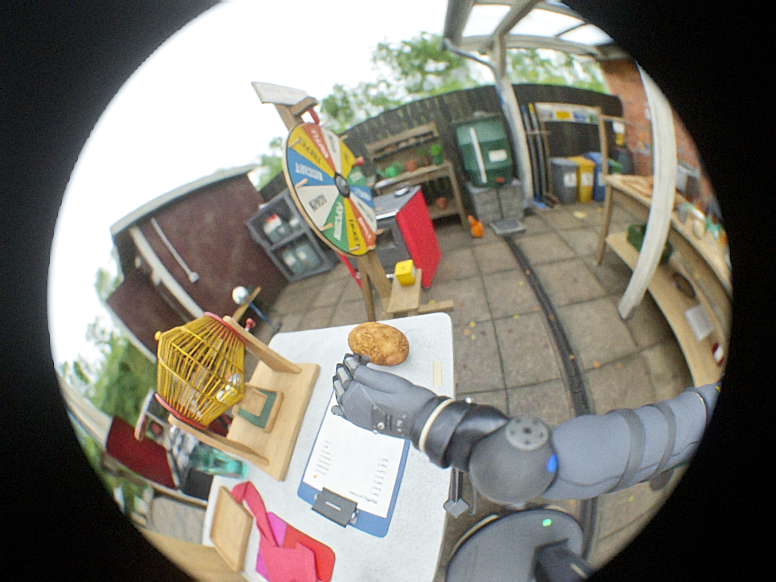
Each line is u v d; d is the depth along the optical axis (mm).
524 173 1771
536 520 262
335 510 230
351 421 191
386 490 254
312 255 2890
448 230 2387
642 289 518
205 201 1784
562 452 68
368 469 295
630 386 482
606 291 917
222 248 2091
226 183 2080
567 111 1134
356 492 262
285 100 401
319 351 601
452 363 409
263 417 429
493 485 79
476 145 1496
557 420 648
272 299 2857
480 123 1318
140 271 1224
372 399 177
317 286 2690
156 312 1421
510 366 982
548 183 2018
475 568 194
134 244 974
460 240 2114
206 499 365
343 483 282
